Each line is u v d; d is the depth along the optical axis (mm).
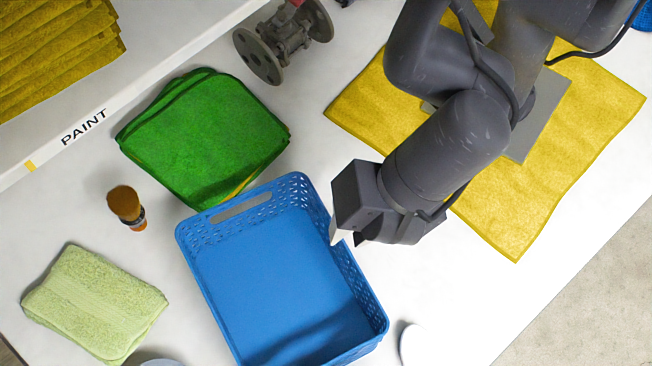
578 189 1176
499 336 1077
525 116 1193
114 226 1086
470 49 680
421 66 684
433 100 722
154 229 1090
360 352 996
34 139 637
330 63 1220
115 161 1123
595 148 1201
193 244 1043
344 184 781
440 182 712
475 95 684
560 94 1223
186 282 1065
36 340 1017
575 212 1161
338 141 1169
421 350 1034
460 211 1139
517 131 1190
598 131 1213
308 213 1107
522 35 1001
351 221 774
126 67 671
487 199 1151
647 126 1231
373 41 1243
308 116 1181
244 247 1085
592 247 1142
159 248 1080
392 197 751
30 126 641
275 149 1114
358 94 1198
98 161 1121
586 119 1220
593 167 1193
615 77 1255
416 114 1196
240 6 706
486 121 674
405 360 1027
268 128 1119
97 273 1030
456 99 674
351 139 1173
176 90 1132
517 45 1018
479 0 1288
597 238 1148
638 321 2041
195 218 984
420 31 671
